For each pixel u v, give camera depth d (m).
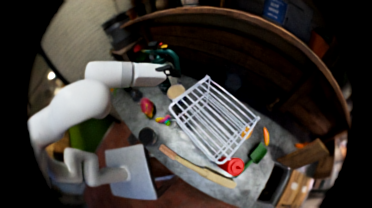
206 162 0.361
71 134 1.399
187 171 0.348
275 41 0.247
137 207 0.721
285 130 0.361
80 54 0.440
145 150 0.520
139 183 0.390
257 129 0.401
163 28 0.544
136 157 0.476
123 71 0.186
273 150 0.328
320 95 0.146
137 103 0.550
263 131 0.390
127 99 0.578
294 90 0.284
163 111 0.504
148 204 0.780
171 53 0.328
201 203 0.795
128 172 0.415
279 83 0.360
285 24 0.117
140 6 0.282
